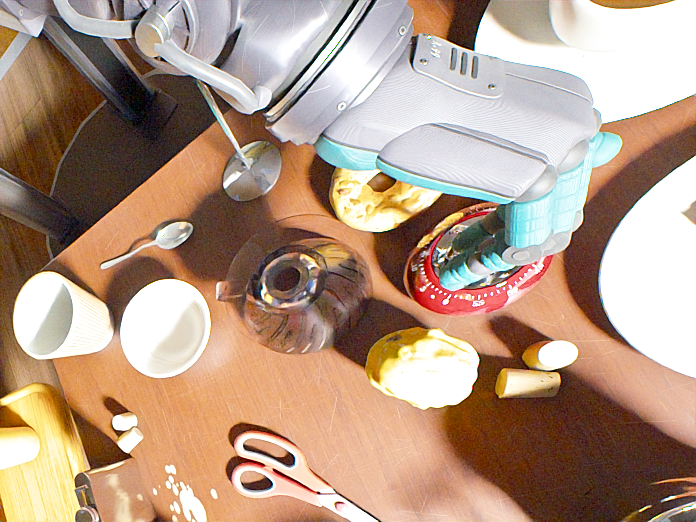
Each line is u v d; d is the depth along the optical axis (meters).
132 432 0.524
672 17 0.236
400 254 0.365
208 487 0.487
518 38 0.306
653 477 0.276
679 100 0.272
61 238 1.189
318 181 0.399
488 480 0.340
